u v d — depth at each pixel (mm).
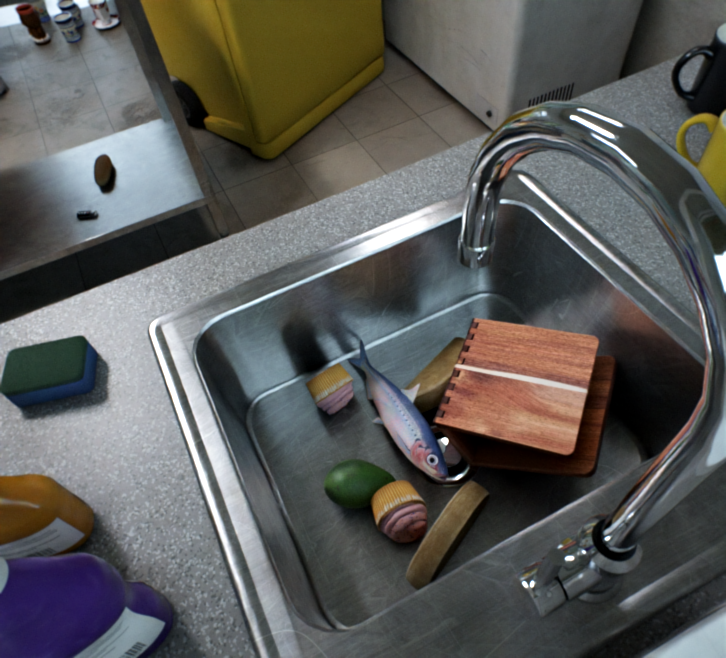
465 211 368
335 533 672
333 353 807
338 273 702
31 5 3005
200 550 505
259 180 2270
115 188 1990
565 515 493
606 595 447
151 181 1996
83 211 1911
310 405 779
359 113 2485
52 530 475
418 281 783
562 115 255
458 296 850
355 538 667
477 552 646
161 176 2009
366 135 2386
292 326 730
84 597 354
